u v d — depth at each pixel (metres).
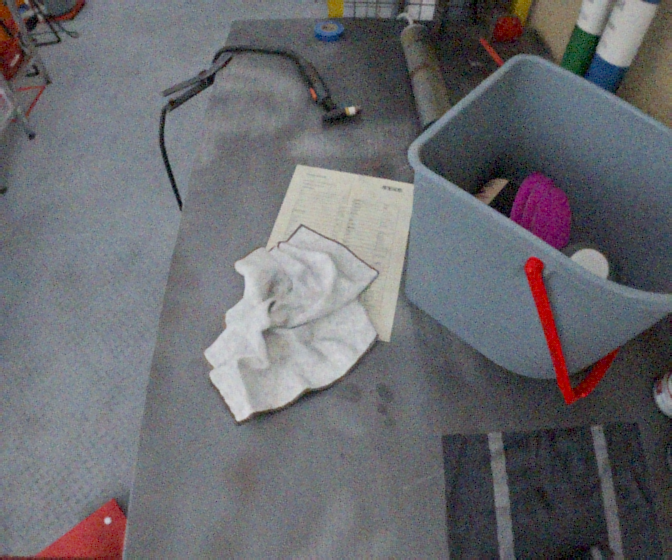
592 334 0.449
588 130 0.562
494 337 0.559
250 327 0.579
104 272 1.694
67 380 1.461
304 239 0.714
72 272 1.695
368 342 0.616
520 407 0.571
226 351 0.606
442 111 0.759
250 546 0.487
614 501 0.497
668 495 0.495
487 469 0.529
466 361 0.608
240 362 0.582
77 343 1.535
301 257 0.682
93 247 1.758
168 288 0.672
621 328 0.428
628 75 0.749
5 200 1.912
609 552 0.443
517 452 0.538
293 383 0.579
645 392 0.573
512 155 0.678
